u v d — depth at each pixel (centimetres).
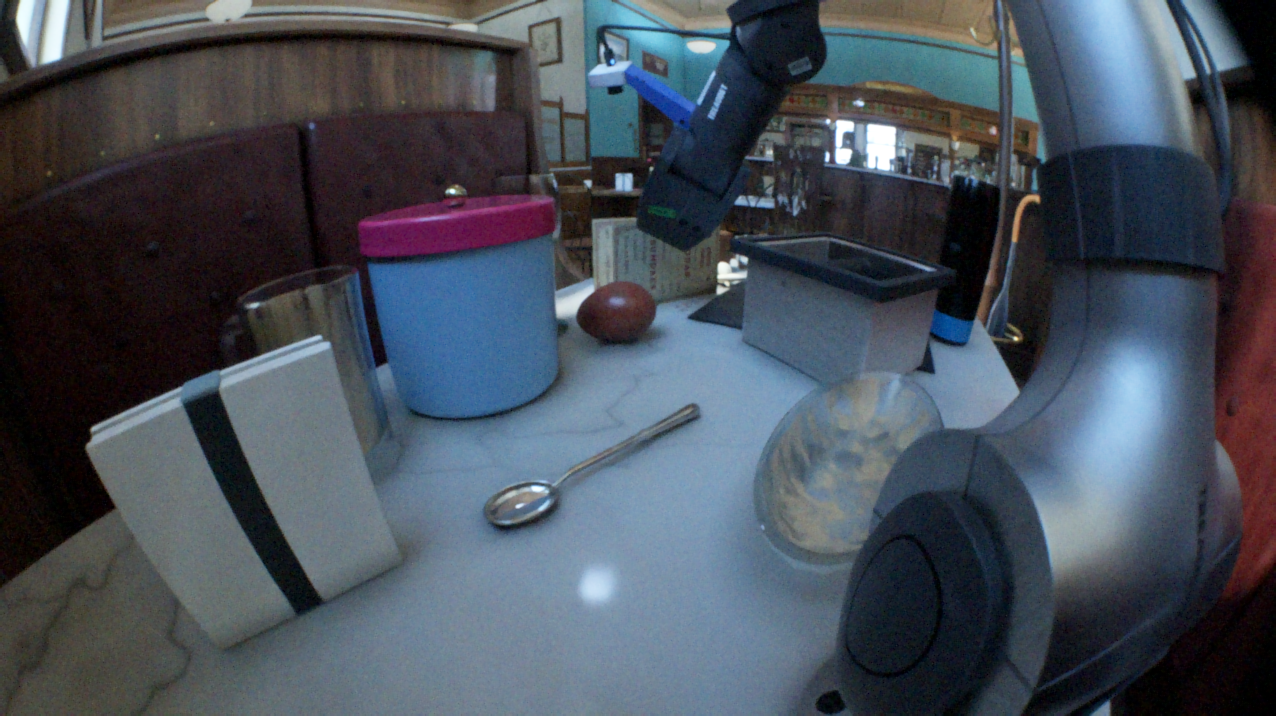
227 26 36.5
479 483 26.5
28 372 24.2
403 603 18.4
